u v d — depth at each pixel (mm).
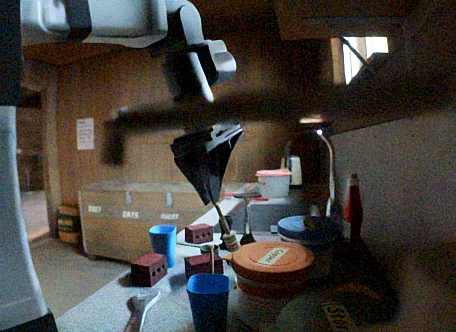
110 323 432
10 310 192
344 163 1201
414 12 368
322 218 646
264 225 1423
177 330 424
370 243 708
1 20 172
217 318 379
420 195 397
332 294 304
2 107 190
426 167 376
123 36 300
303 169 2763
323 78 2085
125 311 474
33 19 203
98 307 480
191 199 2422
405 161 468
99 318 444
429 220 359
